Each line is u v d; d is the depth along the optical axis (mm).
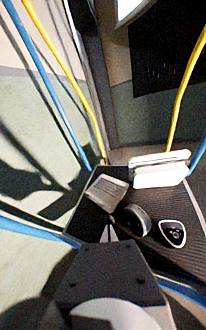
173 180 282
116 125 1781
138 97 1342
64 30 413
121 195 317
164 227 188
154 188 334
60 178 441
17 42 234
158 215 259
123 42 935
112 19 822
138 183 318
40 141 340
